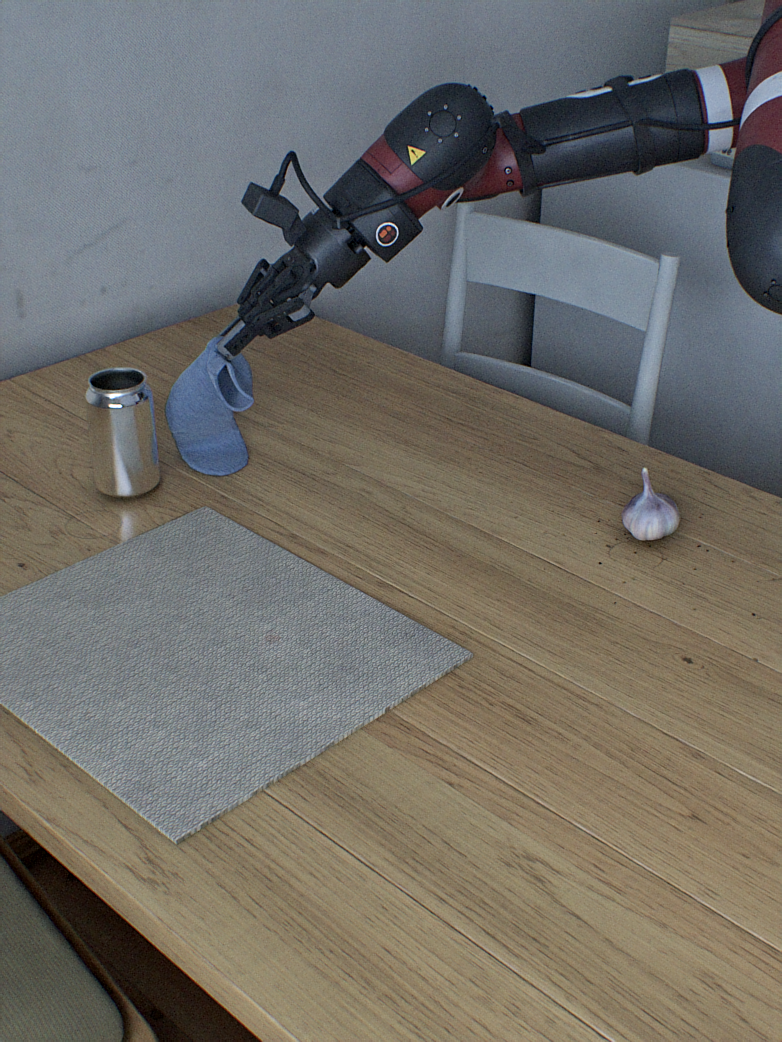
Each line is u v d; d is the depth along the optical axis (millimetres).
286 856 958
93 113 1622
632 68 2356
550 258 1818
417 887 933
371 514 1371
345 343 1747
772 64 1176
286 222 1318
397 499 1398
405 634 1184
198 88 1718
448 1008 846
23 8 1512
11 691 1111
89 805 1001
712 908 920
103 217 1684
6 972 1192
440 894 928
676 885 937
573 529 1348
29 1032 1138
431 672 1137
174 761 1038
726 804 1007
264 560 1287
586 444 1507
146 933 927
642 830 983
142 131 1681
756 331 2067
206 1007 1760
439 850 964
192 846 965
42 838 1000
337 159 1933
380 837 974
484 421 1555
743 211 1093
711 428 2190
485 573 1277
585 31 2228
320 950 885
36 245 1630
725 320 2099
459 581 1265
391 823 987
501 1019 839
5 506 1379
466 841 972
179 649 1163
